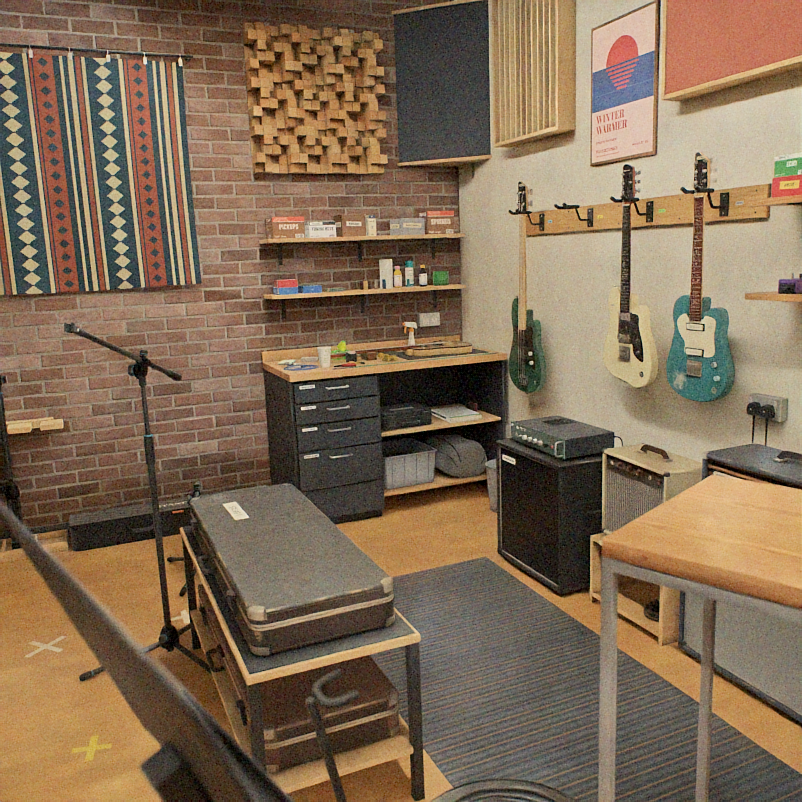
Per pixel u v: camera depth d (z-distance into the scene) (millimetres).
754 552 1283
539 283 4244
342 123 4527
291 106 4337
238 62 4308
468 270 4975
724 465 2692
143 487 4470
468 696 2614
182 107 4195
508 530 3703
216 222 4400
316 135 4506
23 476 4199
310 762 2053
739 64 2758
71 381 4223
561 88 3732
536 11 3862
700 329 2987
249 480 4717
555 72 3780
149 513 4227
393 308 4921
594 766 2236
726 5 2781
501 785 1311
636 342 3326
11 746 2448
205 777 554
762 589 1187
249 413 4651
